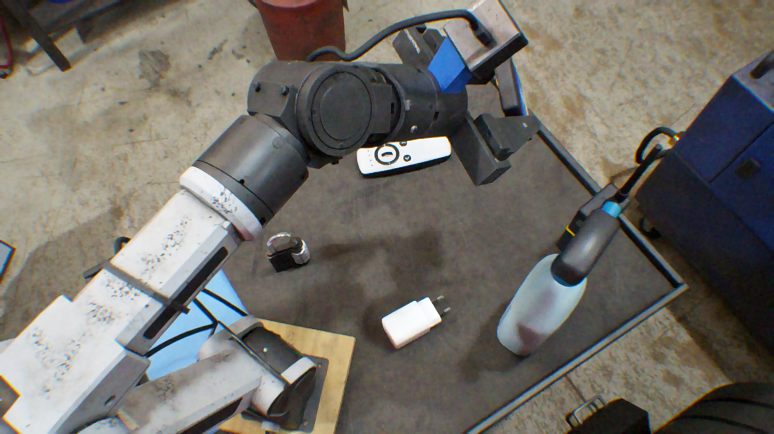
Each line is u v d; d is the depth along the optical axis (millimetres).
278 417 606
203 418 451
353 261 780
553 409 1630
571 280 499
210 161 329
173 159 2040
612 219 498
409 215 805
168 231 325
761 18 2181
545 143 844
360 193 824
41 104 2170
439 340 730
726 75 2080
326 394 695
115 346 298
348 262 780
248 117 343
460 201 811
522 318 609
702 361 1666
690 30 2173
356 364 722
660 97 2053
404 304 752
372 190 825
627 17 2214
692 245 1587
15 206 1990
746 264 1440
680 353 1678
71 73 2227
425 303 724
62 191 2006
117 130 2104
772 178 1226
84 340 299
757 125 1201
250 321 590
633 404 1492
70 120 2133
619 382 1652
